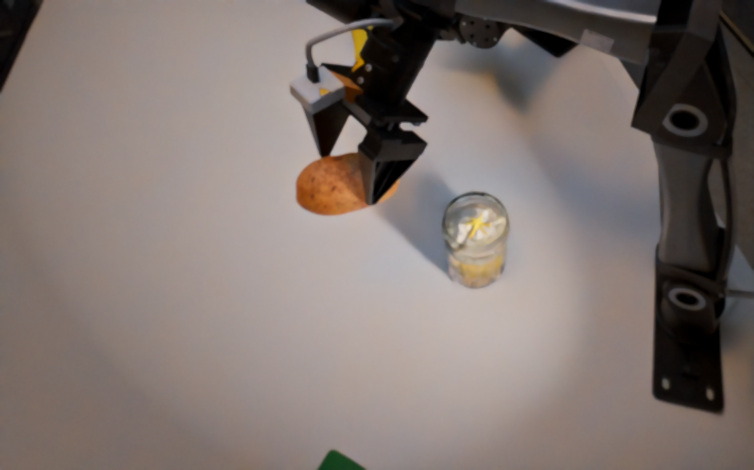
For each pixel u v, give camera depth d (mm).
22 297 770
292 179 912
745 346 737
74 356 717
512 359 721
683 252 638
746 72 2239
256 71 1087
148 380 698
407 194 895
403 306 768
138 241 831
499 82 1075
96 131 977
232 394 688
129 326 744
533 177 921
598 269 810
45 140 961
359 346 730
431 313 762
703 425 672
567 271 807
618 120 1011
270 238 837
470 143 969
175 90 1048
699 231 613
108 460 639
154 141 963
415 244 833
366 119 586
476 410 680
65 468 633
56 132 974
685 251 636
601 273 805
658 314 748
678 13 519
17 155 938
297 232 845
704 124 514
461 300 775
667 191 595
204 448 648
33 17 1621
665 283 670
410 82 619
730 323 758
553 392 695
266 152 950
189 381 698
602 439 660
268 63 1103
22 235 835
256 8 1225
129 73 1078
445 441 657
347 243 833
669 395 685
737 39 2375
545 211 876
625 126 1001
